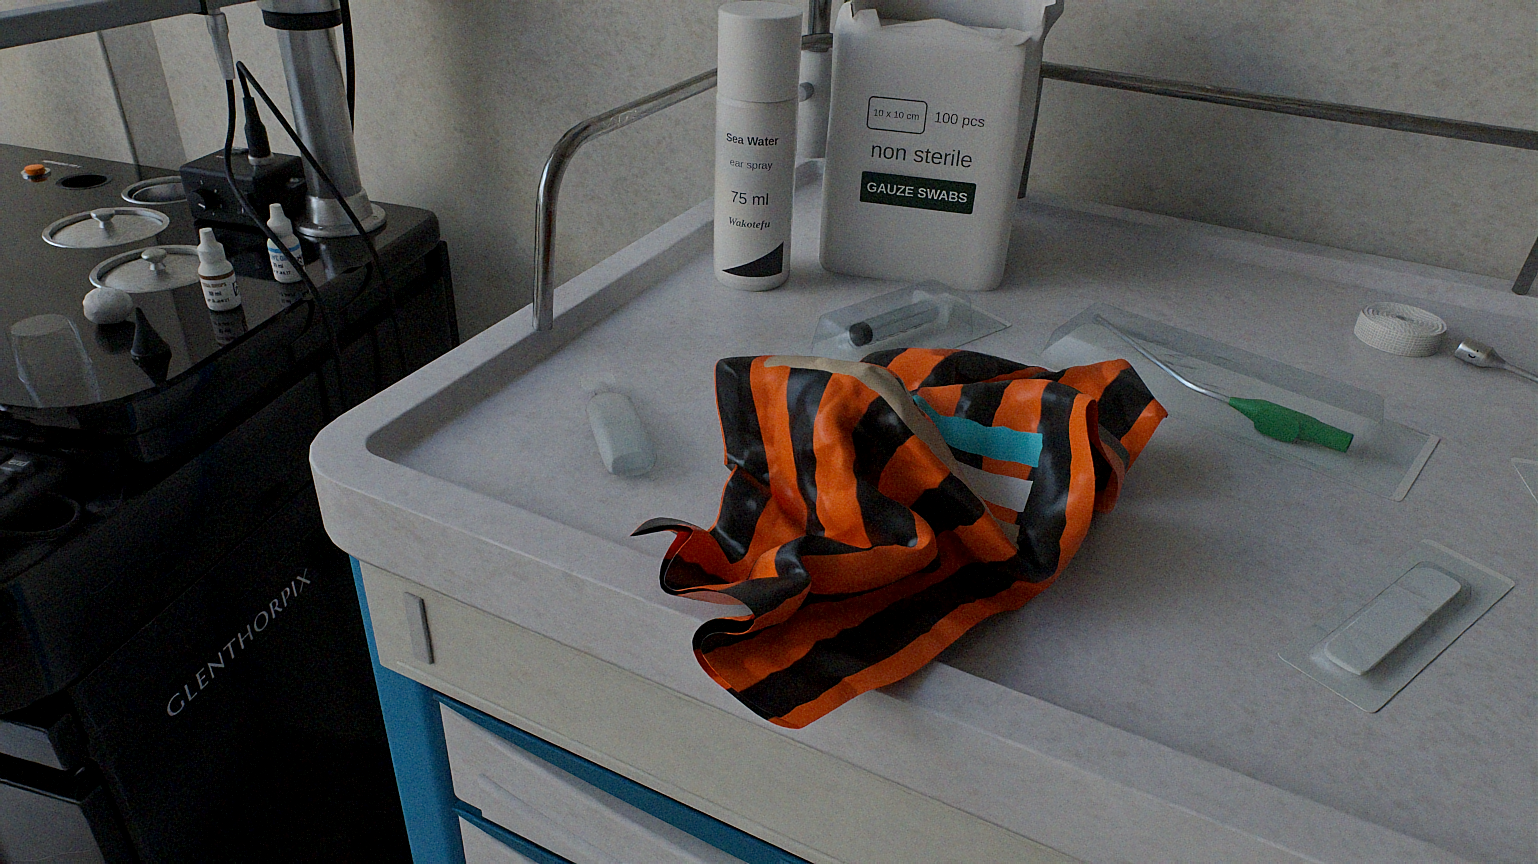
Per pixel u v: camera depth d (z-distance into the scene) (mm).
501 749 481
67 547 654
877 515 360
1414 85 636
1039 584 387
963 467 394
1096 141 732
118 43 1111
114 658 703
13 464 682
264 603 842
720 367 400
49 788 711
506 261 1033
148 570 718
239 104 1099
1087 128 731
